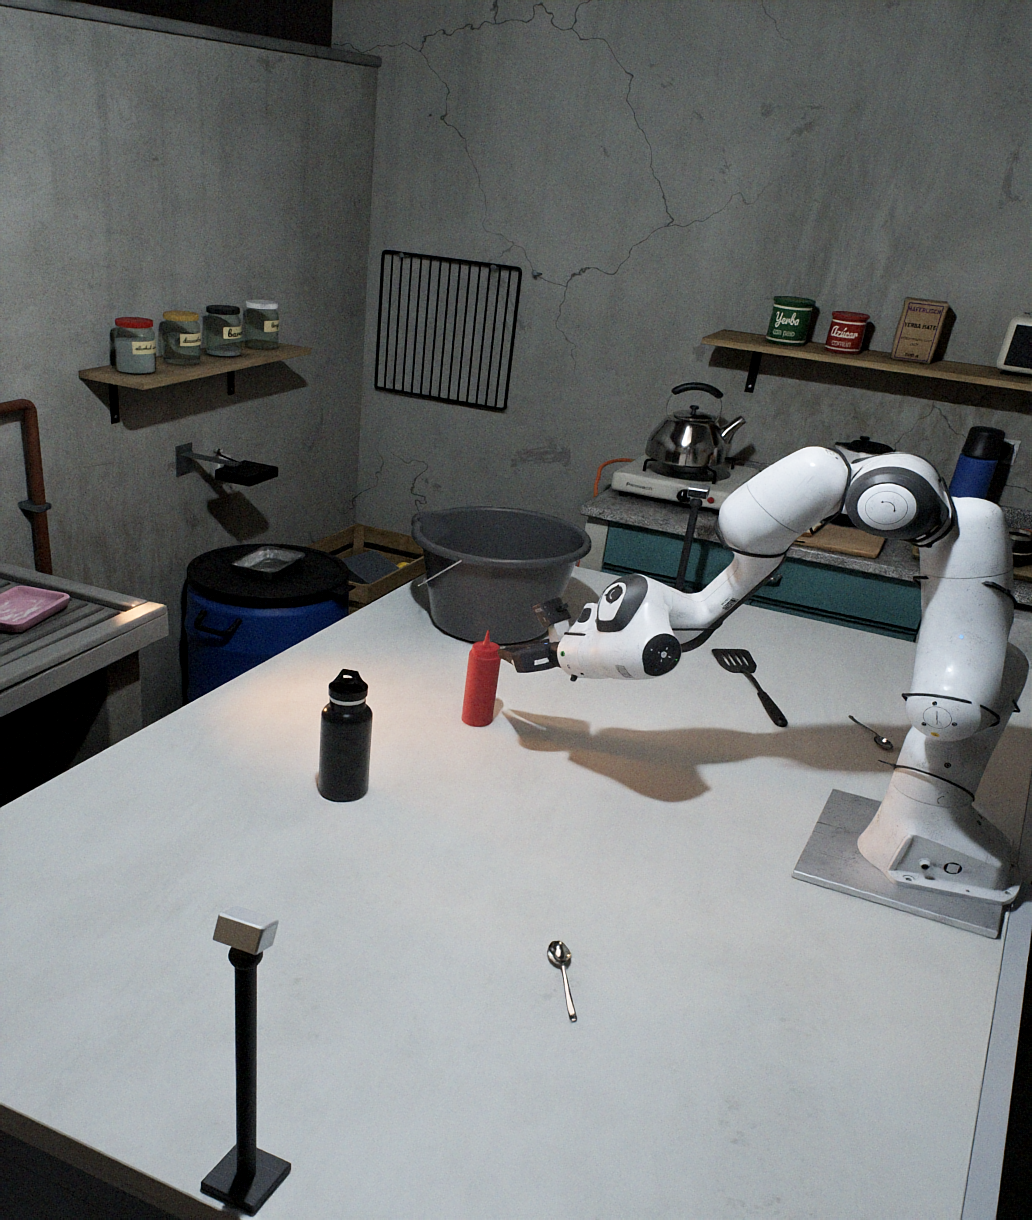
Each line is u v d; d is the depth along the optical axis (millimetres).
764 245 2911
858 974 1459
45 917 1432
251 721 1934
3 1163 1625
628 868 1632
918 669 1513
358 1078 1233
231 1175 1096
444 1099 1216
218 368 2617
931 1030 1375
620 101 2901
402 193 3233
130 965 1365
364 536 3653
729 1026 1353
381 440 3606
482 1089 1233
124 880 1513
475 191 3148
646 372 3174
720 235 2943
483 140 3080
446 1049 1282
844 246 2838
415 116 3125
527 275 3191
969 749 1571
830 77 2695
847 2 2618
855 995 1422
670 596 1663
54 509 2531
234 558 2972
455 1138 1170
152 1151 1126
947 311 2808
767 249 2912
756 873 1646
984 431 2748
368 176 3224
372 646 2250
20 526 2457
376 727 1951
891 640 2499
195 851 1584
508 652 1824
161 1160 1117
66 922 1427
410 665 2185
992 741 1577
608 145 2958
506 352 3313
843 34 2648
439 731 1956
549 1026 1329
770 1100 1252
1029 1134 2097
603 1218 1098
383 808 1722
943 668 1477
